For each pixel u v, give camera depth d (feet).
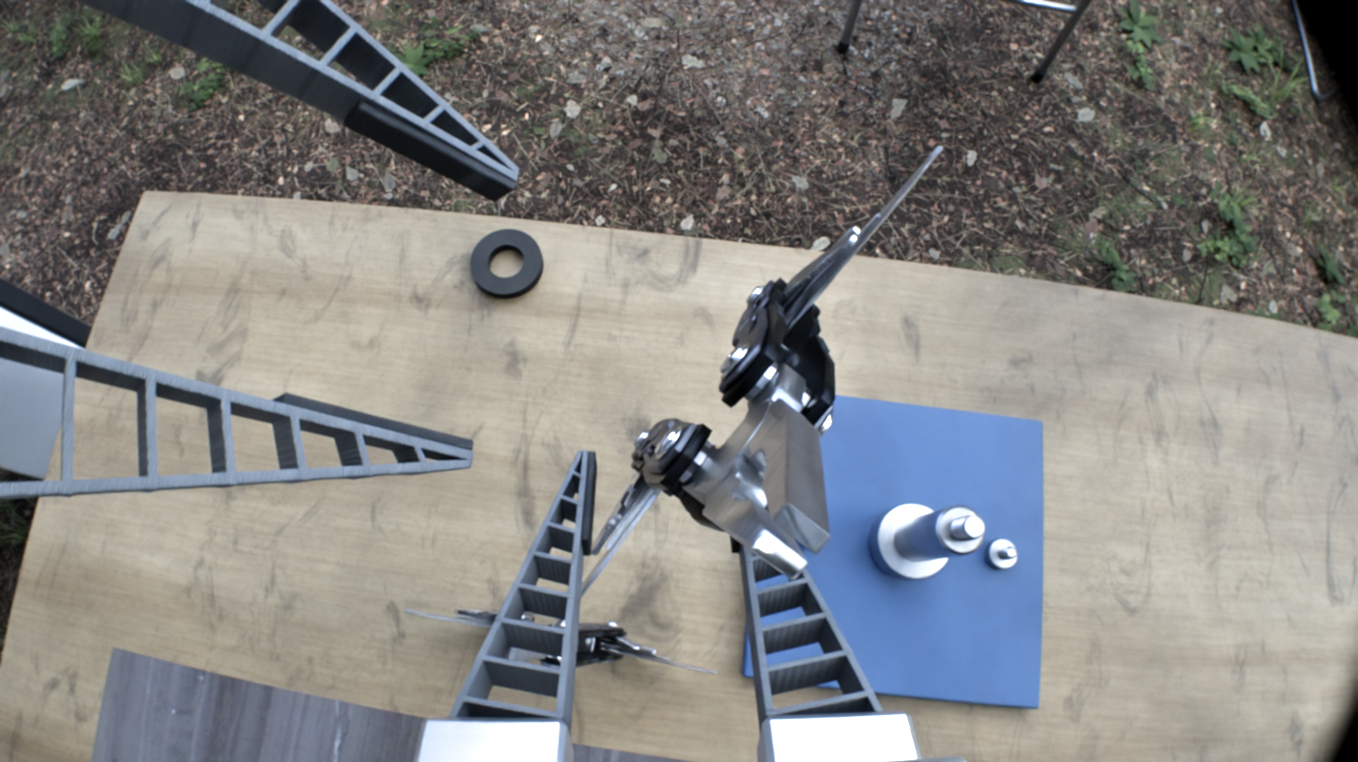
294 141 4.660
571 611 0.500
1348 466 1.372
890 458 1.379
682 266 1.552
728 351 1.493
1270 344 1.460
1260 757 1.215
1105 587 1.330
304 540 1.408
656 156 4.521
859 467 1.376
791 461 0.258
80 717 1.314
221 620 1.367
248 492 1.440
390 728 1.300
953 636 1.281
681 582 1.363
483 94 4.705
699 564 1.372
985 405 1.443
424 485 1.433
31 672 1.340
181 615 1.371
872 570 1.320
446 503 1.421
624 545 1.387
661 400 1.468
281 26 0.341
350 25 0.354
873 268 1.537
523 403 1.475
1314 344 1.457
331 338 1.531
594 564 1.378
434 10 4.945
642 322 1.518
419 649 1.343
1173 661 1.283
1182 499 1.372
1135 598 1.321
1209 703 1.255
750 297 0.684
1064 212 4.328
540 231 1.588
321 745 1.293
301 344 1.530
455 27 4.793
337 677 1.331
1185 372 1.449
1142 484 1.384
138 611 1.375
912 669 1.268
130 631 1.363
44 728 1.307
